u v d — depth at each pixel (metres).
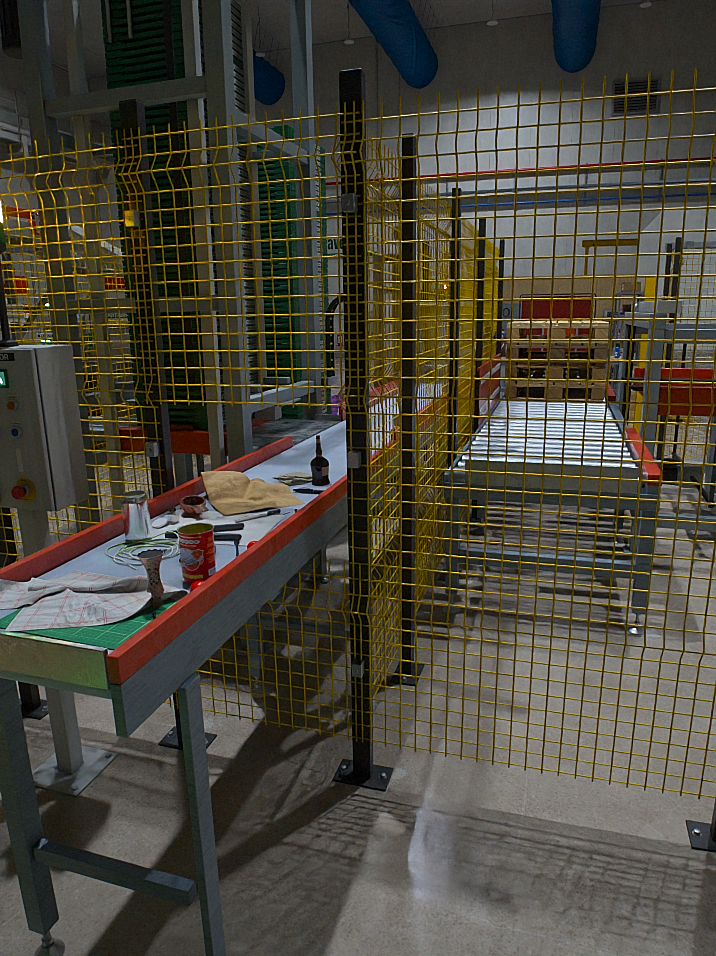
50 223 2.730
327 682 2.707
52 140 2.677
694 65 17.086
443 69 18.895
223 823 1.953
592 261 18.979
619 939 1.557
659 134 17.714
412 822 1.948
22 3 2.532
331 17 17.937
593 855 1.810
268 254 3.783
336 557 4.092
